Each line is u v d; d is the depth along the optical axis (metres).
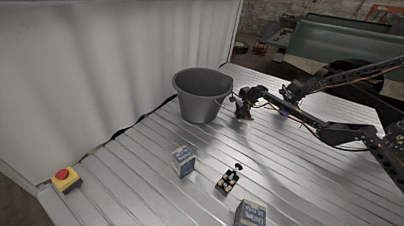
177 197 0.629
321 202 0.659
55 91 0.542
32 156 0.560
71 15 0.496
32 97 0.489
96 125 0.723
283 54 2.942
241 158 0.796
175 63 1.041
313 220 0.605
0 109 0.446
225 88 0.958
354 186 0.727
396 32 2.813
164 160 0.752
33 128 0.526
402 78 2.206
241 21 6.449
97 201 0.596
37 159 0.577
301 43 2.656
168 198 0.624
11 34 0.409
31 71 0.469
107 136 0.799
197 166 0.742
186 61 1.127
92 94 0.647
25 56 0.446
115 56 0.659
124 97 0.783
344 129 0.582
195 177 0.699
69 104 0.597
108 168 0.712
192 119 0.924
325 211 0.638
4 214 1.278
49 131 0.566
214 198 0.641
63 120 0.600
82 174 0.669
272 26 5.794
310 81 0.901
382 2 4.420
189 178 0.694
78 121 0.653
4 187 1.431
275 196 0.663
